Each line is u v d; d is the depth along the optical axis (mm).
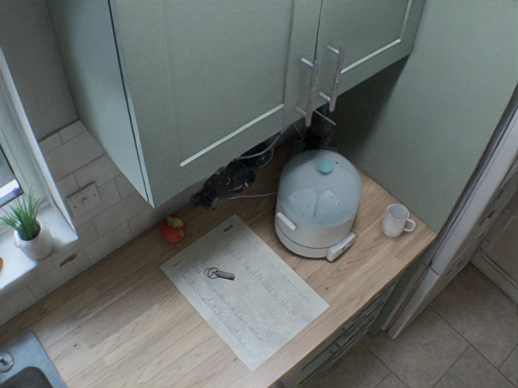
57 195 1218
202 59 774
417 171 1500
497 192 1391
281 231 1475
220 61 807
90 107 931
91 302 1382
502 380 2156
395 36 1167
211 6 710
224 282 1445
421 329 2326
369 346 2269
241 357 1309
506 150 1226
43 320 1334
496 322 2348
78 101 989
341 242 1466
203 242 1524
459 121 1264
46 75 938
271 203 1623
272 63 907
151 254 1490
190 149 908
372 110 1519
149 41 664
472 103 1197
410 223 1597
